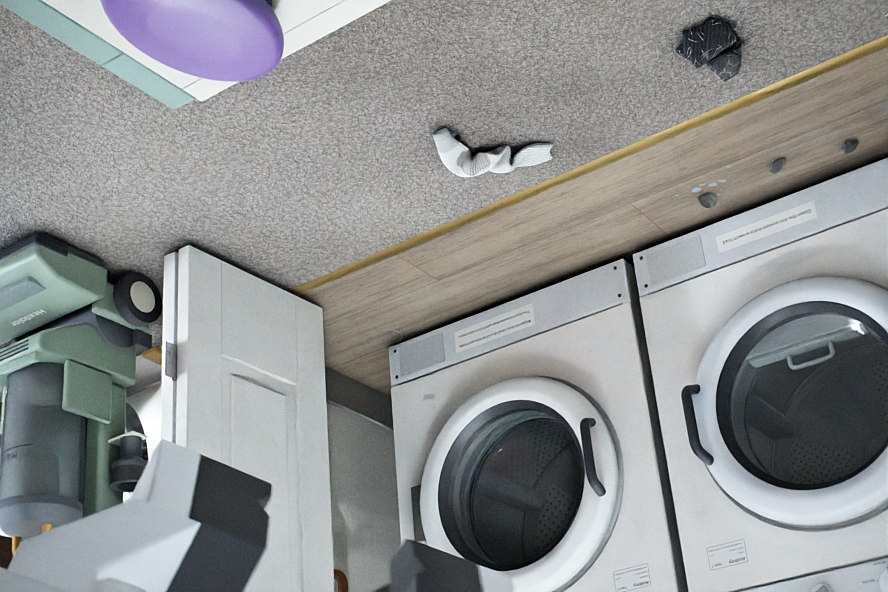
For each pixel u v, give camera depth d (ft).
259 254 8.387
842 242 7.847
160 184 7.571
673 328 8.309
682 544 7.776
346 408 10.047
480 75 6.909
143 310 8.364
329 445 9.767
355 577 9.512
